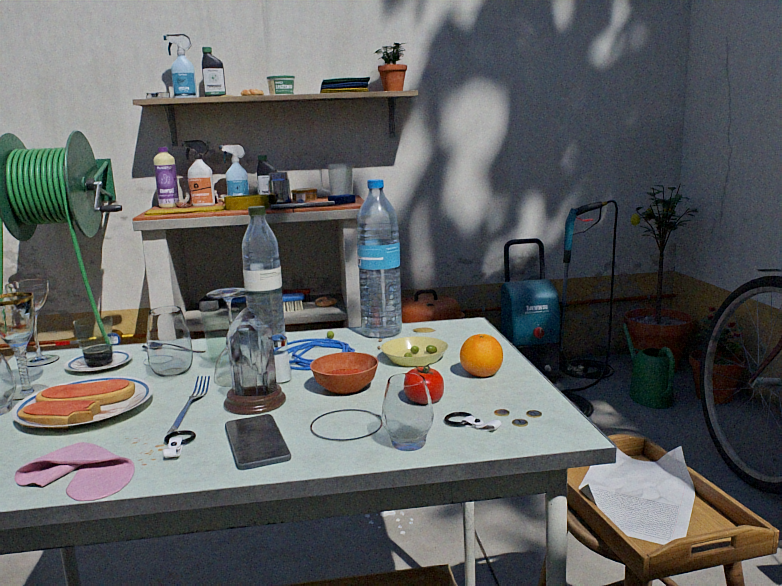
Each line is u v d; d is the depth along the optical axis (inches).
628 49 123.05
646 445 58.65
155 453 37.08
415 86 119.18
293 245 122.58
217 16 112.04
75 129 112.93
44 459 34.63
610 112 125.27
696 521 49.01
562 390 117.51
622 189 129.06
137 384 45.72
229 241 120.78
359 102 118.45
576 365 131.03
